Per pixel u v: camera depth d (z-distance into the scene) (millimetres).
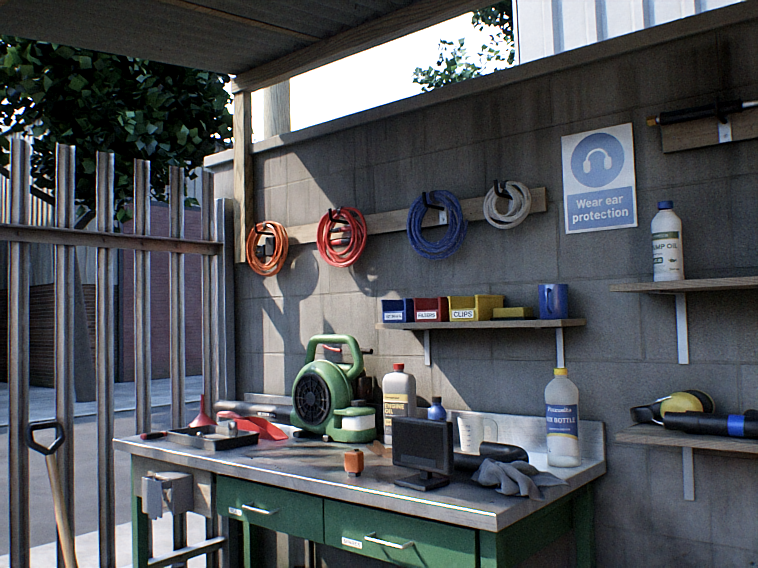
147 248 2503
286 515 1744
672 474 1640
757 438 1352
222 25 2206
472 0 1995
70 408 2252
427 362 2129
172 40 2304
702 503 1592
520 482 1404
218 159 2851
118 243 2411
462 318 1867
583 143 1815
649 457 1678
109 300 2390
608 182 1767
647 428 1518
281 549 2559
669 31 1652
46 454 2113
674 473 1637
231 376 2717
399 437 1577
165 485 1923
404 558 1489
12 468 2096
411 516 1487
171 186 2624
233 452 1972
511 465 1520
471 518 1322
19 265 2147
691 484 1604
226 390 2693
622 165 1743
